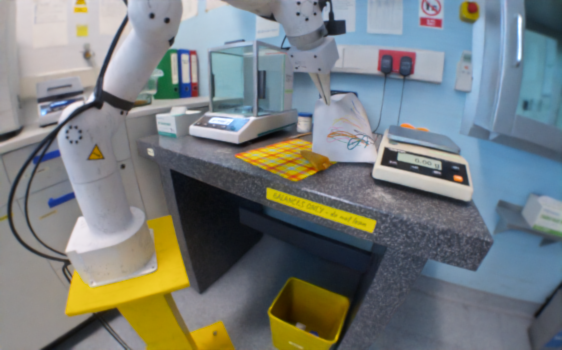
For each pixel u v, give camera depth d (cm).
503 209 59.9
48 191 49.0
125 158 72.4
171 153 57.6
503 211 58.6
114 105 31.0
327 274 110.9
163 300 35.9
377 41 73.6
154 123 80.1
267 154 53.0
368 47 72.2
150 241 34.4
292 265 118.0
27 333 38.0
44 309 46.3
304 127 76.7
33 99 73.8
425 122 73.8
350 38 79.0
